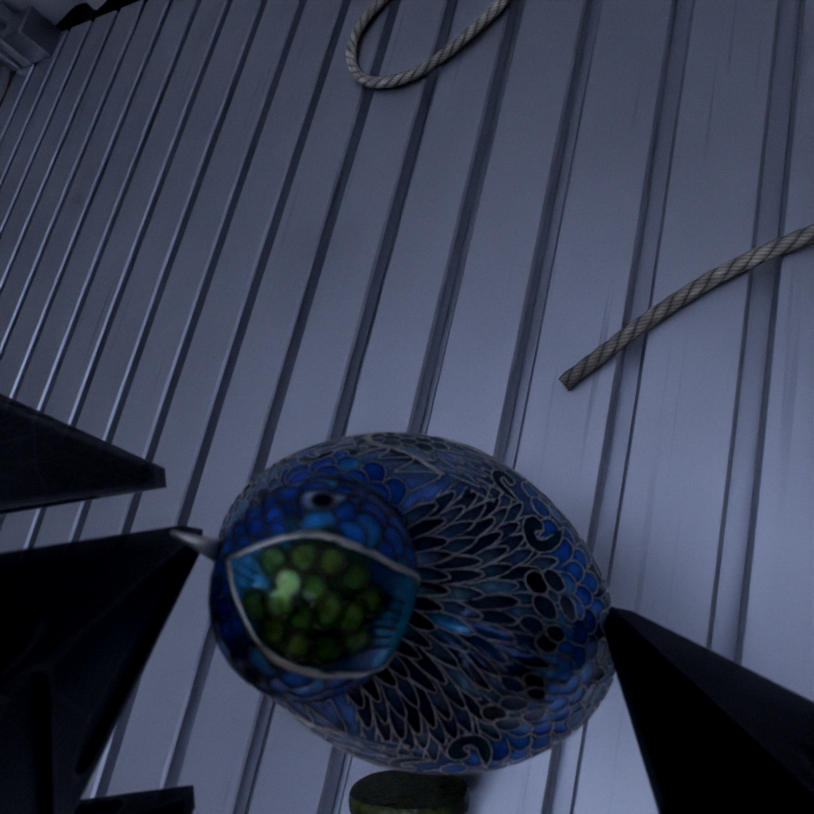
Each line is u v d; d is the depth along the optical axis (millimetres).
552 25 308
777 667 185
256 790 256
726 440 211
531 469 242
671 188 250
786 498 198
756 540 198
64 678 56
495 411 257
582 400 240
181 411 351
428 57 344
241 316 354
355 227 330
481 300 277
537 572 104
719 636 205
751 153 238
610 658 108
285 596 71
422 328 288
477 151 309
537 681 93
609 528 232
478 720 99
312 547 74
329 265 330
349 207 337
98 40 574
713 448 213
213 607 78
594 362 236
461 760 102
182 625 302
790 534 194
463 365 271
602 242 257
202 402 345
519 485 115
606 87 280
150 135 468
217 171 409
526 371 269
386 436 119
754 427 219
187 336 375
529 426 248
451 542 101
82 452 108
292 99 394
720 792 70
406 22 363
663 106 276
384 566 77
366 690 95
